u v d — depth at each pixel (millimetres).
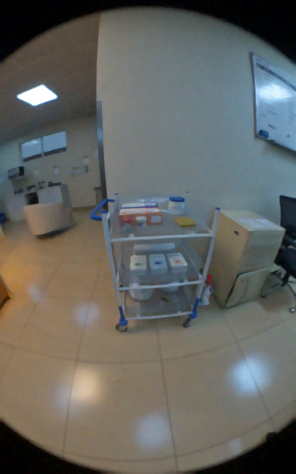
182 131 914
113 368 741
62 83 1354
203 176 1084
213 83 717
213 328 976
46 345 809
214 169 1061
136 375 706
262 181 1118
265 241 844
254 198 1196
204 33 460
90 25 461
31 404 409
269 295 1167
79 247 2152
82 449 269
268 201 1219
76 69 1123
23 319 962
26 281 1410
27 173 3299
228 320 1018
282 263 989
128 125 871
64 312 1111
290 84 583
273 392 437
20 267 1641
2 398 351
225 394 535
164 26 442
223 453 229
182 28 447
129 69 654
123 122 857
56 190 3350
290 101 686
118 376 695
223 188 1139
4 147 2848
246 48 484
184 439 347
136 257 947
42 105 1809
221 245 1146
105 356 812
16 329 856
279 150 967
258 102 753
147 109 823
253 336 842
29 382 530
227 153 999
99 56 566
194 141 952
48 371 641
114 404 535
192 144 963
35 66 770
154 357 817
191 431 382
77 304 1207
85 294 1324
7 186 3447
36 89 1247
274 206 1250
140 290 998
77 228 2855
